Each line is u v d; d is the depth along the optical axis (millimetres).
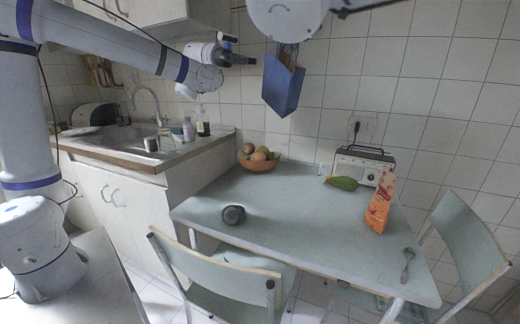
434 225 712
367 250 503
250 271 380
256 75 972
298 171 973
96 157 810
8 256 428
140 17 738
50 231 497
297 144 1032
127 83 1375
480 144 702
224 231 572
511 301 834
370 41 726
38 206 472
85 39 436
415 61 692
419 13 628
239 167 1017
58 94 1300
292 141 1037
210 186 826
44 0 361
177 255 470
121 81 1394
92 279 571
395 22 669
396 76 738
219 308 634
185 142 948
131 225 983
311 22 204
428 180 836
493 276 399
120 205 902
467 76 641
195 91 773
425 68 687
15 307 470
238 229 581
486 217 787
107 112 1364
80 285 550
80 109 1366
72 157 1014
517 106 607
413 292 391
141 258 1122
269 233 565
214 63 733
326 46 796
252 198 740
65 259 539
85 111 1321
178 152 788
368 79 783
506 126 644
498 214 762
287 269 779
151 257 1043
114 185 884
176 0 650
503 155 680
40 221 470
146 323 839
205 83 658
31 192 535
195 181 885
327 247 515
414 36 663
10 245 421
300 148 1034
